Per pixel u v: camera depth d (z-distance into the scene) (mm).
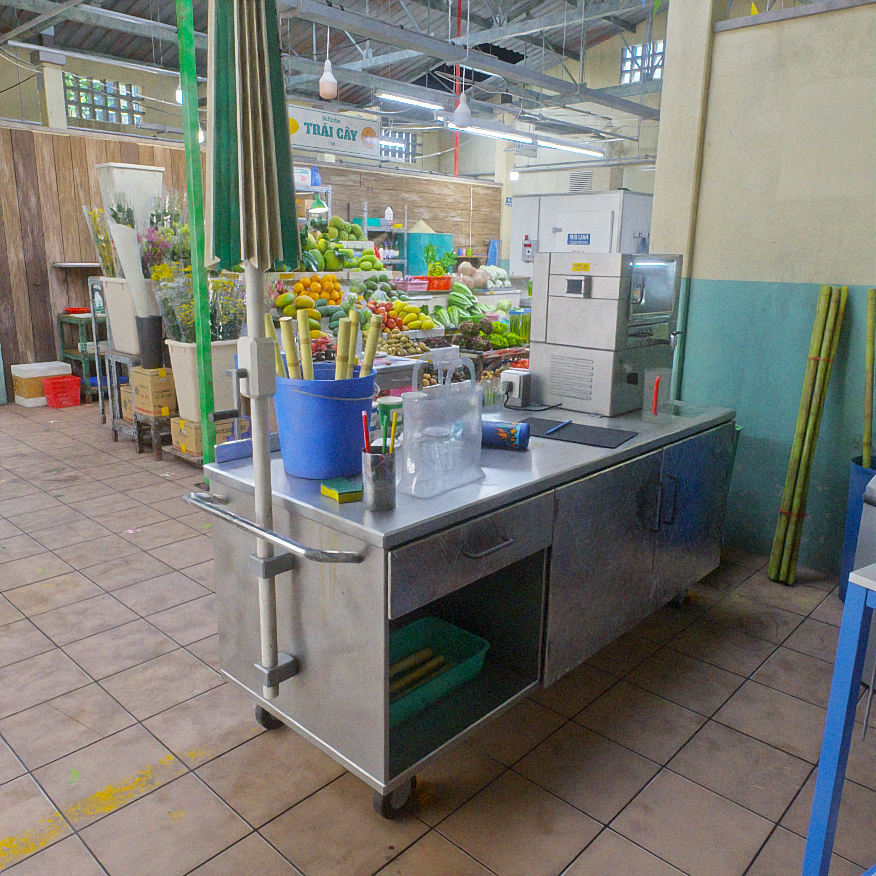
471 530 1687
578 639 2154
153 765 1994
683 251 3435
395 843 1745
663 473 2381
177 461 4823
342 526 1580
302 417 1785
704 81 3255
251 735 2123
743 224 3281
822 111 3000
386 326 6037
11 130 6164
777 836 1785
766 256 3237
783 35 3052
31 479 4403
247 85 1418
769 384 3316
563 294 2636
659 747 2101
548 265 2659
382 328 5961
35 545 3439
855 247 2999
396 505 1663
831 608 2950
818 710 2284
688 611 2906
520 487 1817
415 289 7282
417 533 1564
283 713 1900
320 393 1759
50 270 6570
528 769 2002
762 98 3145
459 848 1736
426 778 1962
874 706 2310
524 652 2079
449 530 1631
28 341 6540
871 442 2961
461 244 10426
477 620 2186
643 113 6180
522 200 12479
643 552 2374
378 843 1744
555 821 1820
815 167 3050
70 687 2339
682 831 1795
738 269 3328
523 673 2095
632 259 2501
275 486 1782
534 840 1761
